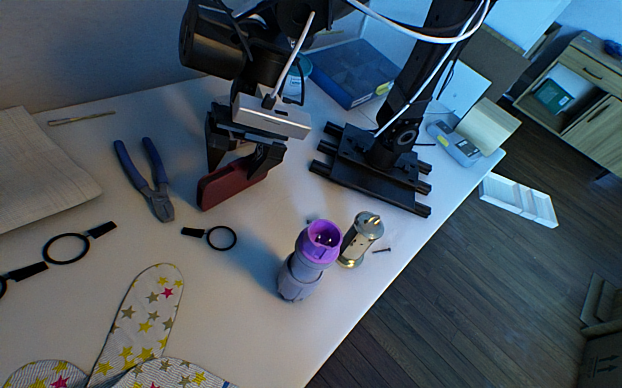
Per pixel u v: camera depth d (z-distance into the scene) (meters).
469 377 1.378
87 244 0.480
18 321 0.416
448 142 0.904
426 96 0.583
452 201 0.802
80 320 0.433
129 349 0.427
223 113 0.471
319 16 0.404
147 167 0.588
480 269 1.742
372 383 1.238
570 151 2.818
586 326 1.744
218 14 0.388
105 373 0.408
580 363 1.599
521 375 1.462
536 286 1.797
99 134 0.597
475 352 1.452
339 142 0.797
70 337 0.421
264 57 0.430
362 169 0.725
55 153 0.536
